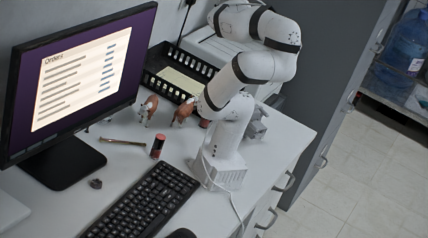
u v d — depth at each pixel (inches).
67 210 71.19
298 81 122.75
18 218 67.19
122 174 78.83
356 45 116.13
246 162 88.70
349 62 117.66
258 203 89.90
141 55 79.35
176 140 87.77
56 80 67.09
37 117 67.10
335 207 139.59
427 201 152.53
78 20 80.81
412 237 139.46
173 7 103.73
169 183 78.75
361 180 151.02
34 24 73.04
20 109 64.16
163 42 103.13
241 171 81.83
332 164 152.64
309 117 124.26
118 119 87.49
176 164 83.63
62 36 64.82
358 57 116.71
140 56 79.25
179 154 85.51
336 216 137.18
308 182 141.62
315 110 123.31
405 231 140.42
